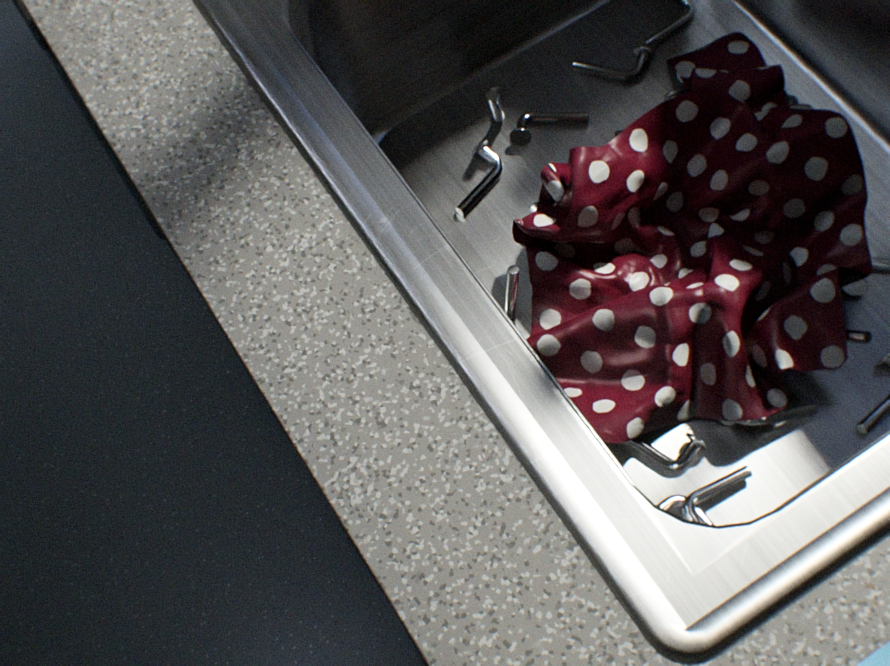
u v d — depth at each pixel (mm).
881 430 768
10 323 1738
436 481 603
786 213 805
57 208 1822
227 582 1529
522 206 873
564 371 803
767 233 818
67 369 1694
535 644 562
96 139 1874
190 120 724
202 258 678
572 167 783
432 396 625
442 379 628
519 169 887
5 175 1861
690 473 769
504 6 899
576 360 797
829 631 551
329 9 806
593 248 839
